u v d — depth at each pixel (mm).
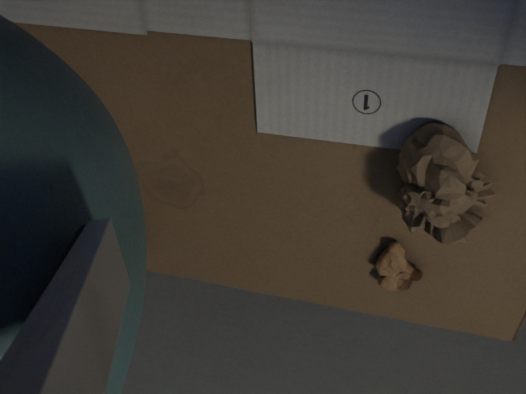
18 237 118
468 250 570
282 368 1130
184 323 1199
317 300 668
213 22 473
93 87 546
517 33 425
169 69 515
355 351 1157
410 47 450
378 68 466
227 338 1175
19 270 116
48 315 98
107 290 120
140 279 174
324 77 482
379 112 492
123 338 156
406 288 604
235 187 586
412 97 476
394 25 441
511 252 560
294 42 469
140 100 544
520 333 1188
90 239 124
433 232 483
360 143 516
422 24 436
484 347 1165
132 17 487
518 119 471
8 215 117
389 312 654
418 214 491
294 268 643
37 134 135
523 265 567
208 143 558
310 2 445
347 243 601
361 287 638
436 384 1109
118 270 131
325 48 466
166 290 1257
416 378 1117
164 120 552
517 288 588
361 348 1161
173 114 545
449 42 440
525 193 514
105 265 122
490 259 571
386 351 1157
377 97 483
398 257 578
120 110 556
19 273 116
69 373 91
